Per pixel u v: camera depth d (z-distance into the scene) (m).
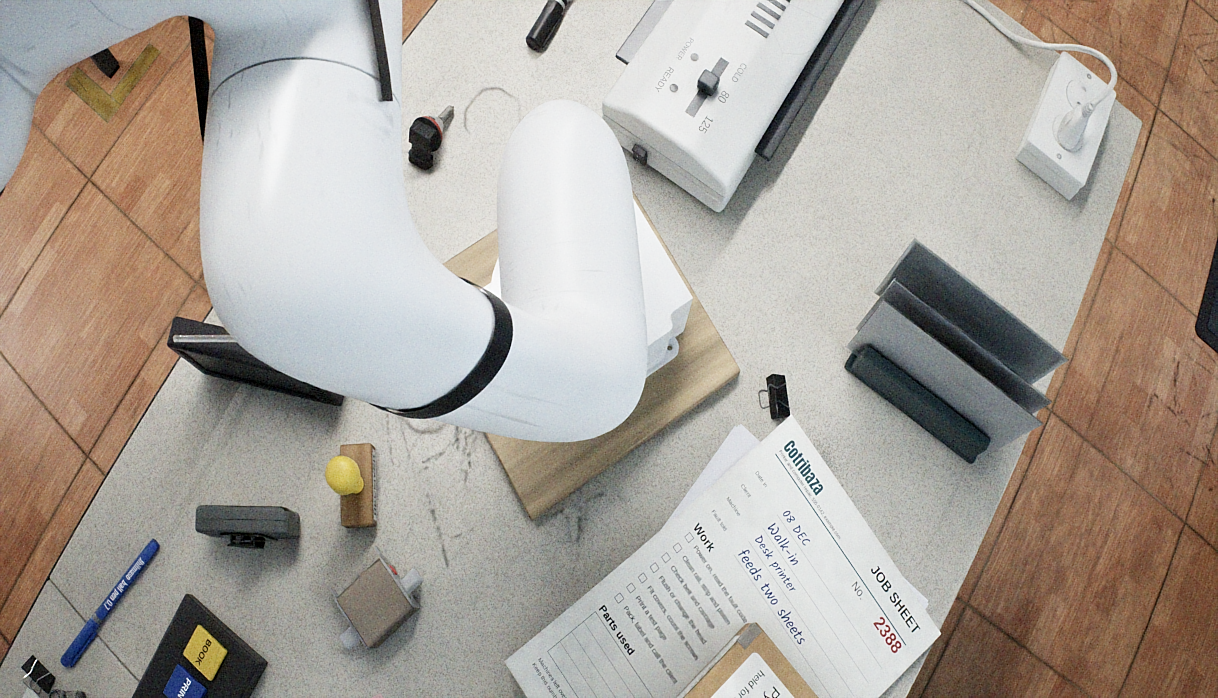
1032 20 1.928
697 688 0.640
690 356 0.747
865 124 0.825
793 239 0.793
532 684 0.681
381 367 0.328
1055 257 0.794
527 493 0.716
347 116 0.305
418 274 0.321
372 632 0.671
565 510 0.728
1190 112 1.882
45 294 1.713
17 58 0.273
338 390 0.342
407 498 0.728
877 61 0.844
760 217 0.798
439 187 0.800
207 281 0.300
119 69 1.858
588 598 0.701
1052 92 0.803
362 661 0.693
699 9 0.773
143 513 0.718
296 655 0.692
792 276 0.784
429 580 0.711
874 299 0.780
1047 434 1.670
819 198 0.804
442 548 0.718
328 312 0.298
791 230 0.795
